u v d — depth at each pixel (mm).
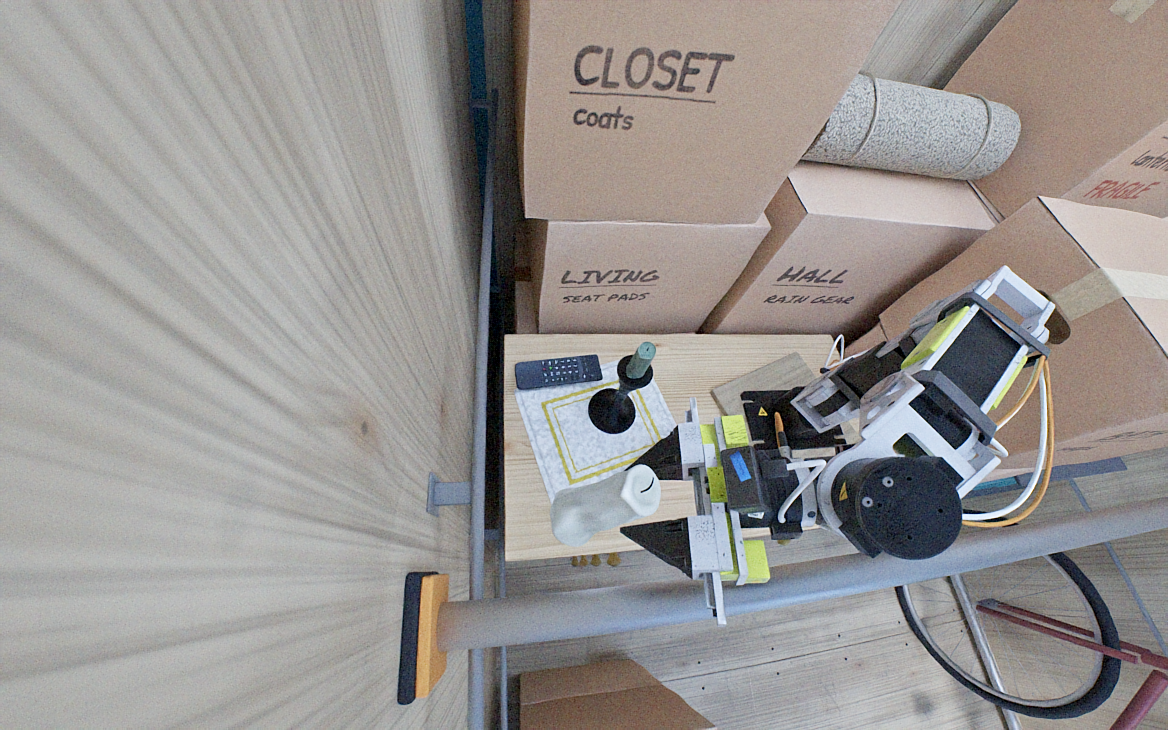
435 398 443
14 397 62
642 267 730
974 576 1566
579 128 476
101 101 76
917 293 749
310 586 162
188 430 102
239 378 123
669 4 368
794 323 935
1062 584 1272
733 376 851
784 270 745
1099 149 570
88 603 73
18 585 61
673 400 803
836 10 386
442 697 418
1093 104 570
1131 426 457
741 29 395
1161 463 1048
